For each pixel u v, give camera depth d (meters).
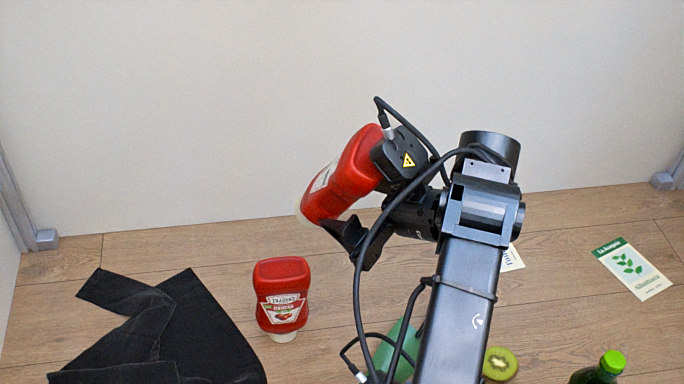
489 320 0.535
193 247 1.169
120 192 1.116
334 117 1.080
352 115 1.083
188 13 0.899
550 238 1.231
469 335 0.528
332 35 0.965
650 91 1.166
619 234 1.248
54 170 1.056
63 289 1.092
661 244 1.237
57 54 0.909
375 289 1.128
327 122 1.085
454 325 0.531
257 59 0.972
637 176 1.335
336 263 1.162
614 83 1.136
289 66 0.991
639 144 1.265
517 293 1.139
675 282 1.175
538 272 1.173
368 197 1.237
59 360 1.002
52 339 1.026
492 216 0.567
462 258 0.554
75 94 0.960
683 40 1.093
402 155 0.657
